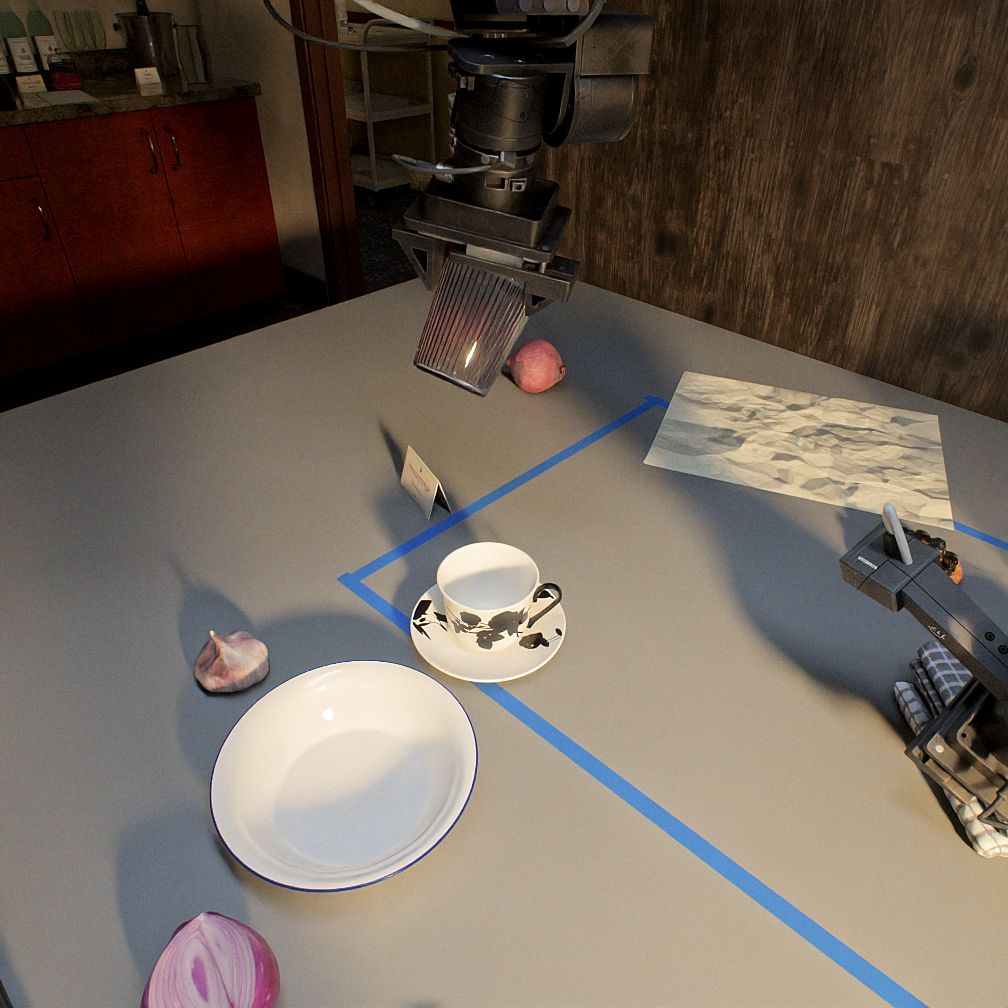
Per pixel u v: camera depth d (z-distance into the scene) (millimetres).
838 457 930
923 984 457
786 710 620
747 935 478
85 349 2755
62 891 494
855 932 480
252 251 3084
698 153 1147
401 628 688
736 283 1194
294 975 456
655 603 719
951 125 911
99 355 2860
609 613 707
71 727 597
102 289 2714
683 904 493
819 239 1076
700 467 907
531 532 804
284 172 3209
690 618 704
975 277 961
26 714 606
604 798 553
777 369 1126
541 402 1033
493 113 454
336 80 2889
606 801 552
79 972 455
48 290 2585
